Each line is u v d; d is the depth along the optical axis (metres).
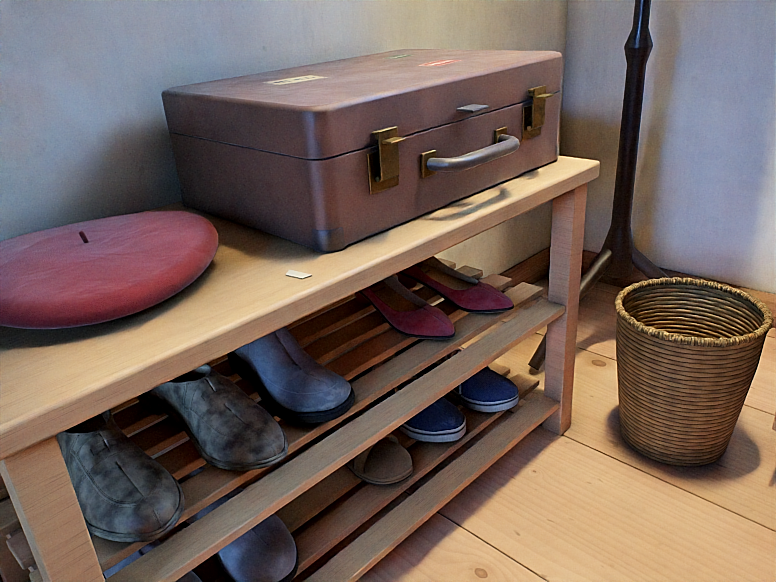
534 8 1.406
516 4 1.359
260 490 0.691
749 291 1.425
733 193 1.384
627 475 1.033
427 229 0.737
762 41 1.254
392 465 0.962
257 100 0.687
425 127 0.738
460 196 0.817
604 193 1.590
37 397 0.473
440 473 0.961
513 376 1.306
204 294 0.616
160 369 0.518
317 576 0.809
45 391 0.480
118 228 0.669
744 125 1.325
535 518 0.964
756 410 1.160
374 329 0.999
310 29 1.014
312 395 0.778
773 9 1.225
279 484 0.697
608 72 1.480
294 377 0.806
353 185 0.683
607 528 0.939
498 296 1.016
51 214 0.815
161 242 0.632
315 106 0.633
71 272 0.580
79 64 0.793
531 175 0.904
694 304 1.101
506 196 0.827
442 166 0.741
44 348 0.540
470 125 0.795
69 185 0.821
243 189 0.755
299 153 0.657
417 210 0.766
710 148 1.385
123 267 0.588
